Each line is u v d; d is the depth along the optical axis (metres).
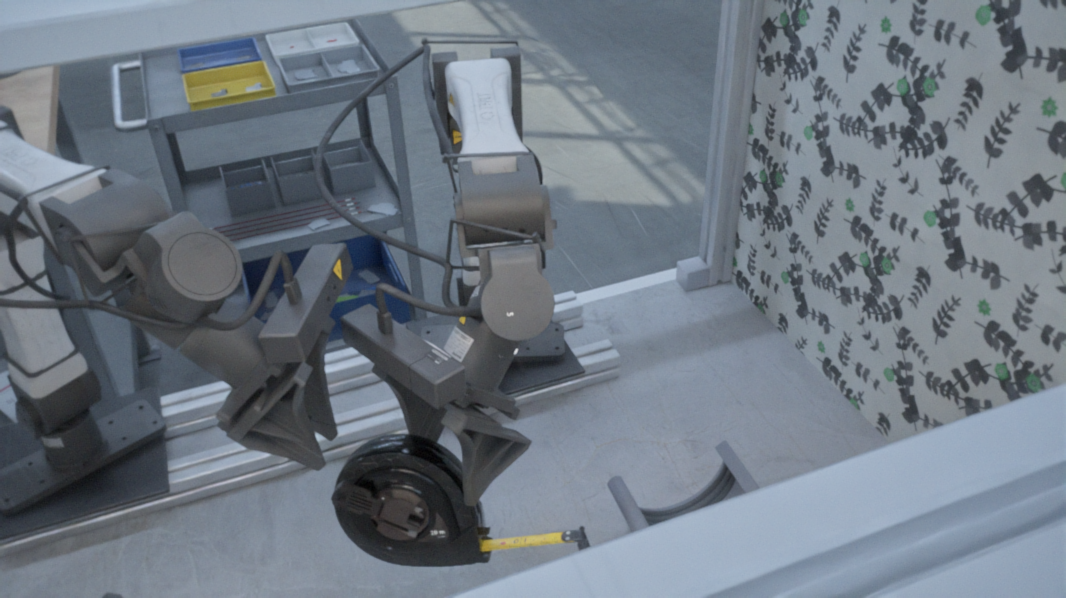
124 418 1.180
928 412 1.102
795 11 1.155
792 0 1.156
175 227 0.668
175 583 1.044
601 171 3.437
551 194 3.312
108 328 2.448
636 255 2.988
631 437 1.207
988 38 0.886
